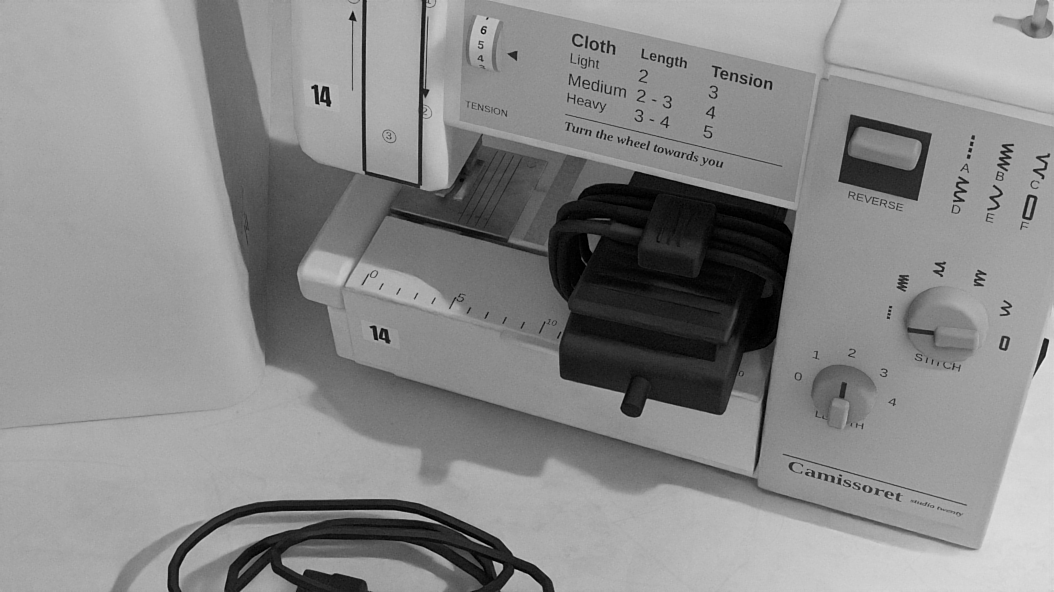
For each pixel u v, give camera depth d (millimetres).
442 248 926
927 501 862
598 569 894
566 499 923
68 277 875
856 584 883
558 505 921
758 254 828
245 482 937
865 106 739
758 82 753
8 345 911
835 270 790
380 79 817
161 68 786
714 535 906
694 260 803
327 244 931
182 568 902
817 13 742
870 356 812
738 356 846
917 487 857
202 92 850
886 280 783
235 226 927
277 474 939
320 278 919
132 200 838
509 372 917
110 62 770
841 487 880
